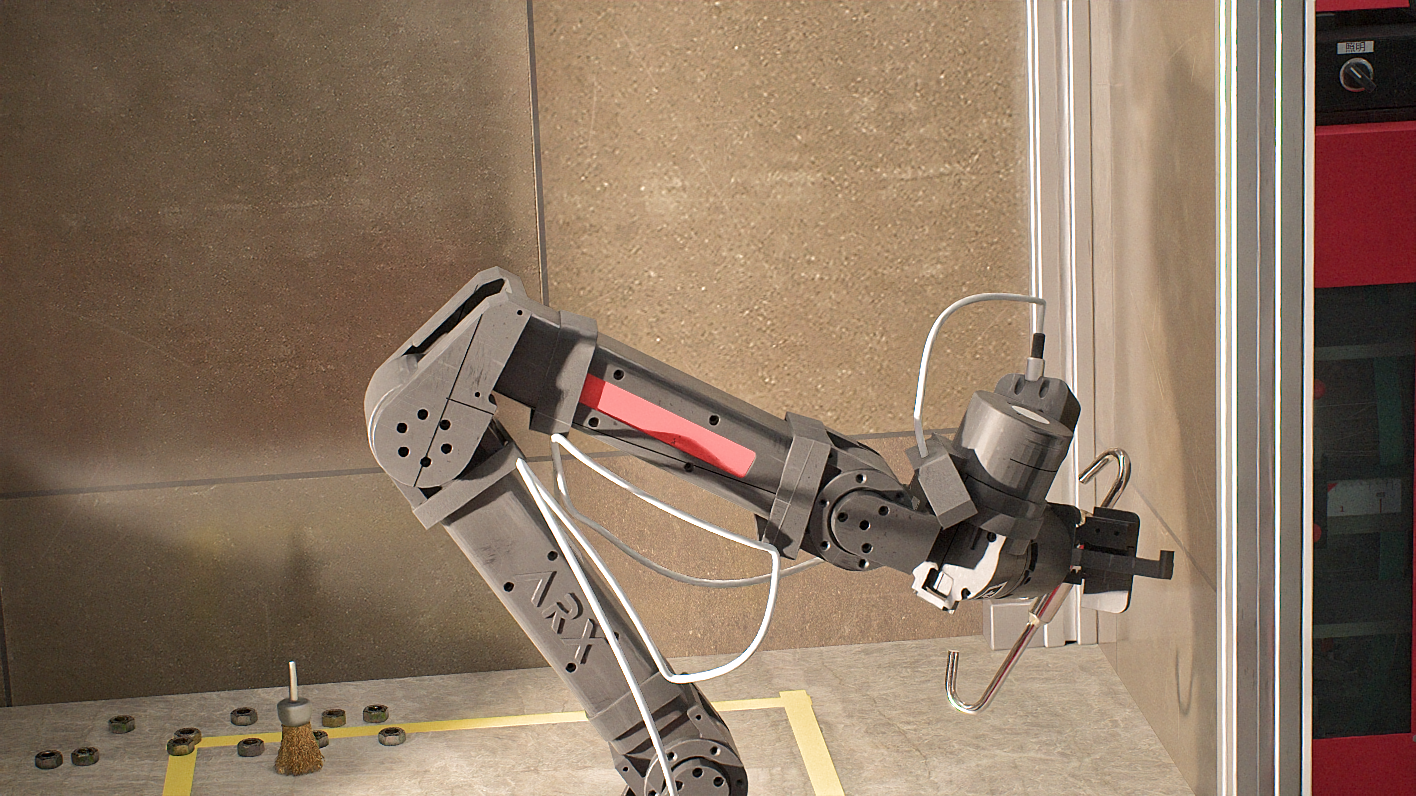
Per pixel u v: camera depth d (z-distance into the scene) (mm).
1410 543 3089
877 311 2482
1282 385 1894
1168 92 2174
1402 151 2795
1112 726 2361
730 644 2537
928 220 2468
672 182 2442
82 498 2459
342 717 2425
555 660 1909
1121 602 2018
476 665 2522
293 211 2420
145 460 2456
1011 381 2008
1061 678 2458
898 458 2513
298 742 2336
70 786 2335
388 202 2425
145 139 2396
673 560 2516
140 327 2431
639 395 1875
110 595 2480
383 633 2508
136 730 2435
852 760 2320
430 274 2442
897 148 2452
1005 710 2400
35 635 2482
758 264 2464
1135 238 2301
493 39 2403
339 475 2474
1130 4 2268
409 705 2461
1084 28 2403
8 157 2390
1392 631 2971
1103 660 2490
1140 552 2353
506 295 1846
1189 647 2221
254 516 2475
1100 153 2397
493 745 2376
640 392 1875
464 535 1882
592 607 1815
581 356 1862
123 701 2495
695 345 2475
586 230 2445
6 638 2480
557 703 2452
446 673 2521
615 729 1921
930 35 2433
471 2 2394
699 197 2447
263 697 2490
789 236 2461
